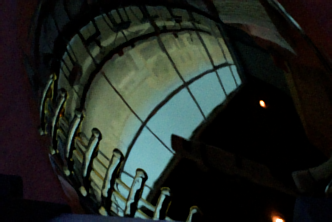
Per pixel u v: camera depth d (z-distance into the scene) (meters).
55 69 0.310
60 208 0.105
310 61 0.285
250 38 0.279
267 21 0.286
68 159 0.302
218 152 0.267
